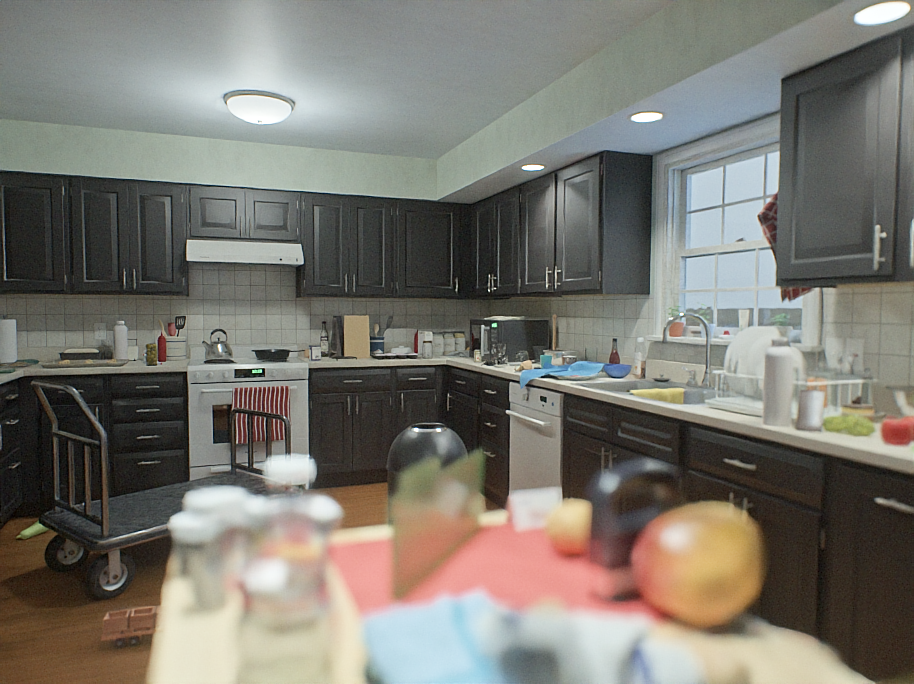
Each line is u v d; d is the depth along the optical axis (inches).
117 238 167.44
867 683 68.60
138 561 128.55
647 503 103.04
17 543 138.09
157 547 136.14
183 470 165.24
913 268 74.79
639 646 23.41
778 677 24.92
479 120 155.36
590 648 21.97
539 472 137.29
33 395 152.85
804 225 88.52
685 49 93.20
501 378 156.20
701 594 27.53
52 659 92.52
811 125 87.26
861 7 70.77
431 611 26.63
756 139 112.18
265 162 178.17
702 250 127.41
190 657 26.16
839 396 82.41
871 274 79.58
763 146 114.73
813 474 74.44
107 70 123.82
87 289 165.26
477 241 197.15
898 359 89.40
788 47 81.82
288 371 170.49
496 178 163.89
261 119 141.23
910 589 64.20
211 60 118.61
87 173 162.85
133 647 95.90
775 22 78.36
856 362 94.97
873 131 79.32
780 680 24.72
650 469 31.89
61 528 115.20
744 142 114.70
